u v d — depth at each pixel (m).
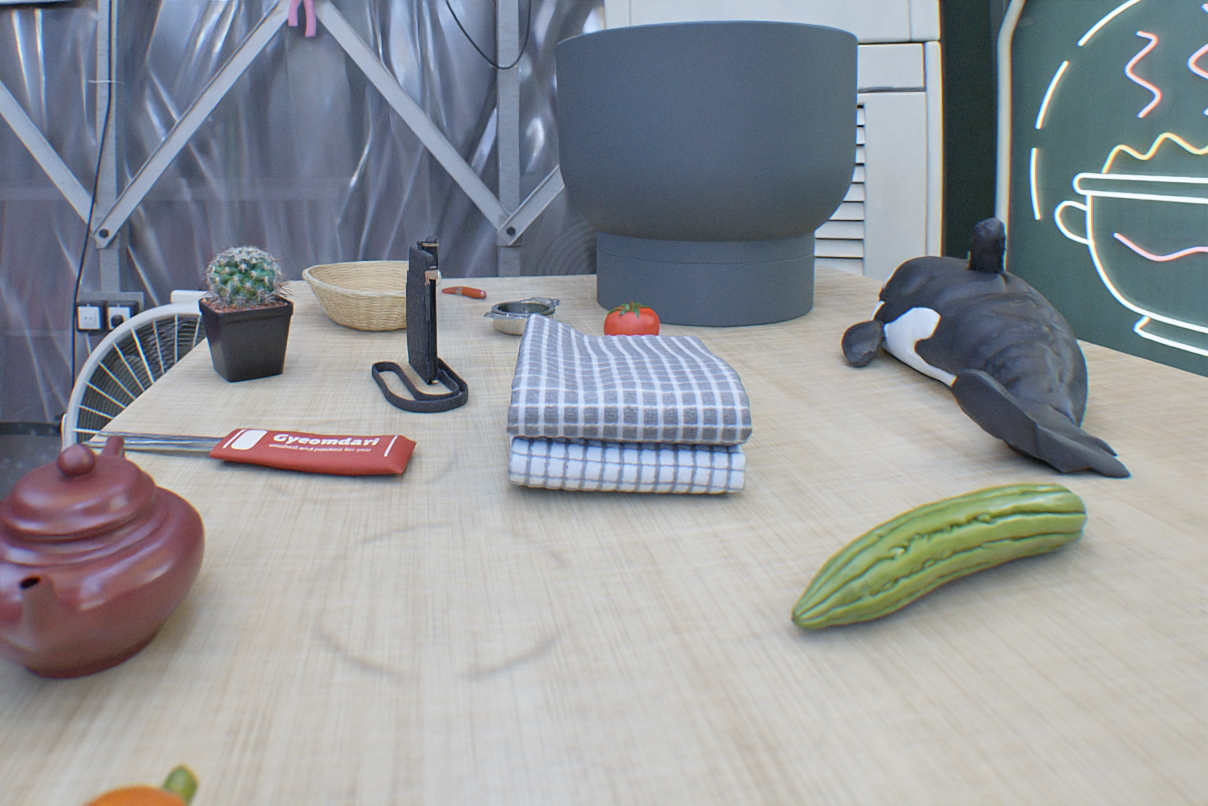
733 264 0.802
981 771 0.202
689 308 0.812
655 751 0.216
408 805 0.197
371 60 1.671
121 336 1.359
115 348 1.353
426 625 0.289
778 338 0.745
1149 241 1.172
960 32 1.691
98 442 0.461
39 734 0.218
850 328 0.672
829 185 0.786
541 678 0.255
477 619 0.293
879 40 1.179
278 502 0.399
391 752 0.217
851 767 0.205
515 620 0.293
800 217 0.788
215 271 0.626
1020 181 1.494
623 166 0.804
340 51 3.120
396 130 3.148
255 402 0.567
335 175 3.120
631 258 0.860
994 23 1.544
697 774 0.206
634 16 1.357
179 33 3.043
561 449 0.407
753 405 0.551
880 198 1.179
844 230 1.211
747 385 0.600
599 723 0.230
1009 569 0.303
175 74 3.043
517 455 0.405
